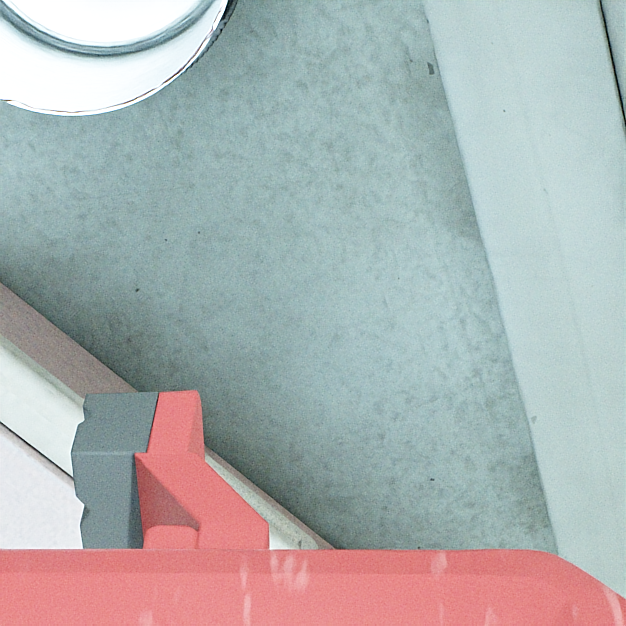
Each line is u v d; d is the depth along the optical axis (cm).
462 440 53.1
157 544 18.3
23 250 50.3
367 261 50.3
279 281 50.7
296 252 50.2
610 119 48.3
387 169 49.0
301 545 48.4
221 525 18.5
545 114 48.3
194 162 49.0
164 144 48.8
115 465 20.2
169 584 16.4
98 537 20.9
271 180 49.2
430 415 52.7
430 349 51.6
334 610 16.0
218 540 18.3
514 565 16.4
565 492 54.0
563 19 47.0
